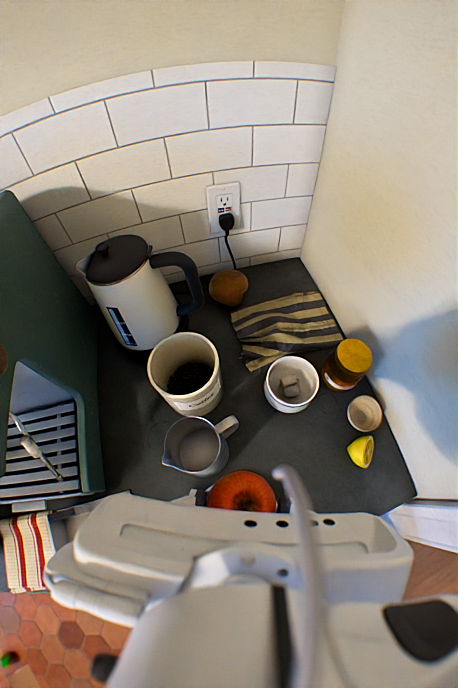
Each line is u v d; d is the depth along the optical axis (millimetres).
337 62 273
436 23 128
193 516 144
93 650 738
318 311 578
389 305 384
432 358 314
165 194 428
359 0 179
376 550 107
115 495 154
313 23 223
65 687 616
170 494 399
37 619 783
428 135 208
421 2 126
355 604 58
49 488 333
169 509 149
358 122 300
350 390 485
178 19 199
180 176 406
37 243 341
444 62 145
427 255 279
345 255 469
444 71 151
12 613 776
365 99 266
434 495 334
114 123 294
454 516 269
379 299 406
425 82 176
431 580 862
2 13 129
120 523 123
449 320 271
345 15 210
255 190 470
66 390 376
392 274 357
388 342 409
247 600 56
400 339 377
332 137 372
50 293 368
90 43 195
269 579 96
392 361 409
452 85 152
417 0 127
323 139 395
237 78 281
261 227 557
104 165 345
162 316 467
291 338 509
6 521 341
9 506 367
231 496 187
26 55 177
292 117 350
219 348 539
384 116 252
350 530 132
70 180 344
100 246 357
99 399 486
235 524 140
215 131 350
